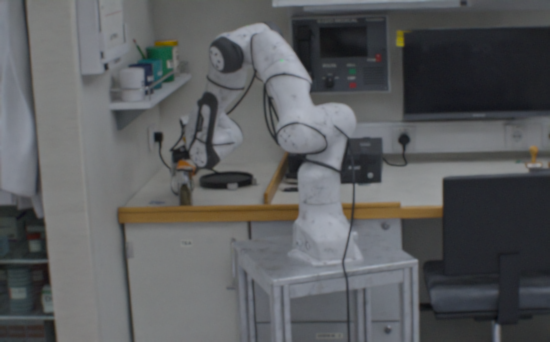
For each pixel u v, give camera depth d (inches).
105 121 132.97
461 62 149.49
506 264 129.20
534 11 153.87
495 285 136.20
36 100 120.71
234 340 140.13
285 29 157.89
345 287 113.47
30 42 119.47
